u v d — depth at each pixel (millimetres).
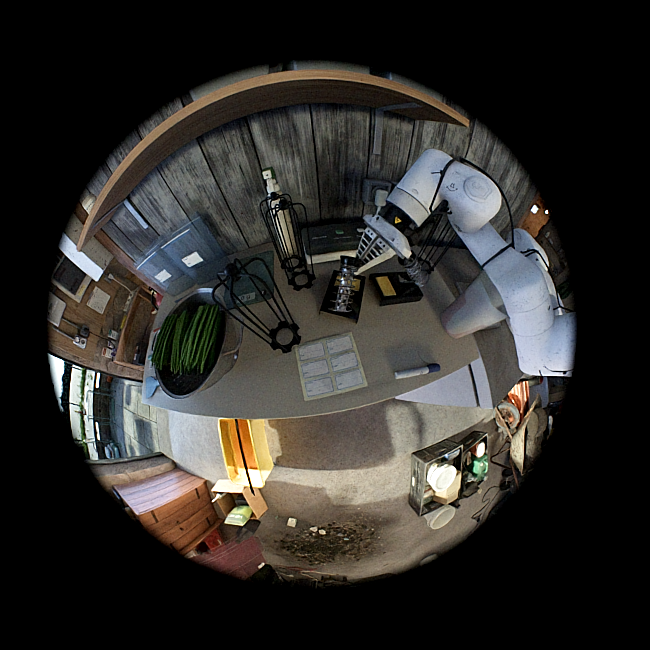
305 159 247
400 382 259
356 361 287
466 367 334
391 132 149
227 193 292
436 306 317
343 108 104
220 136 130
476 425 672
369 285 364
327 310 318
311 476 781
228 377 302
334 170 284
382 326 314
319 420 983
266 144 189
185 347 185
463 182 65
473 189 59
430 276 360
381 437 861
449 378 421
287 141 191
